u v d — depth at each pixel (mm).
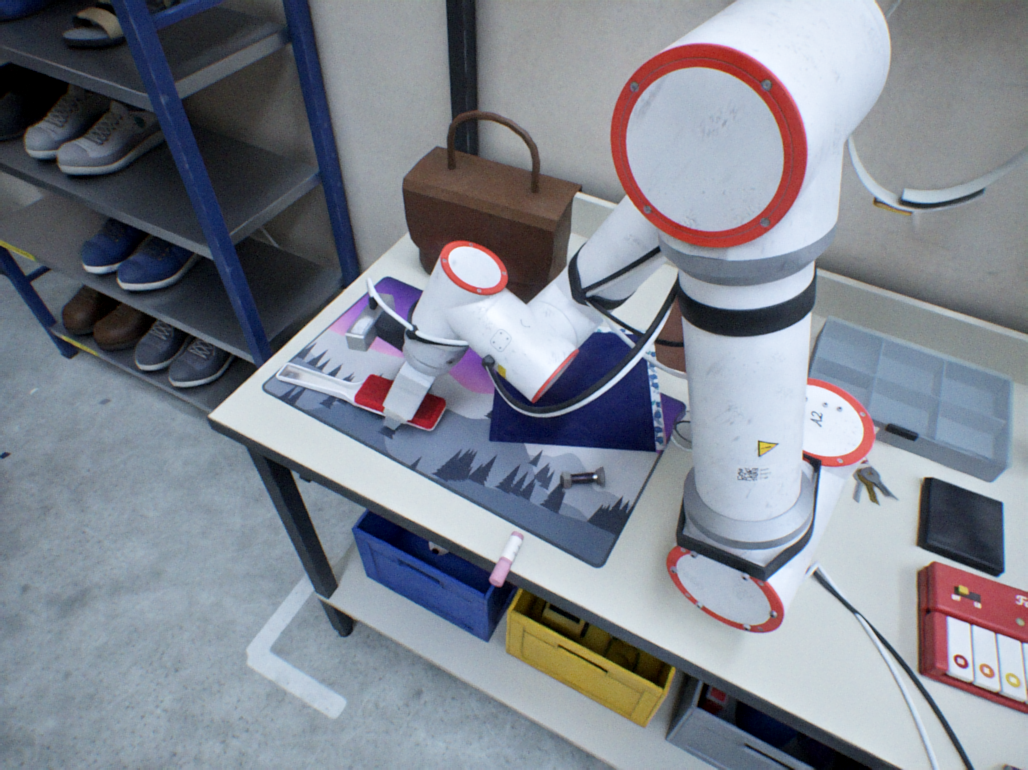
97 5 1165
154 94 1026
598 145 1138
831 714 698
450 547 825
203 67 1113
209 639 1554
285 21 1275
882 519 858
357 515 1786
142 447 1903
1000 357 1015
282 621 1589
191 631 1564
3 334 2176
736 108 342
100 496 1793
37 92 1514
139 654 1525
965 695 716
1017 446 947
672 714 1271
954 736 682
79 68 1092
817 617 767
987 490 895
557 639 1147
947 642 720
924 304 1025
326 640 1563
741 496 552
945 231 967
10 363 2094
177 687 1482
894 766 668
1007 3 768
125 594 1617
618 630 756
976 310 1023
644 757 1220
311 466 877
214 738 1417
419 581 1295
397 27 1168
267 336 1529
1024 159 759
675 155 379
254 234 1810
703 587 642
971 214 936
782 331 449
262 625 1580
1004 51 798
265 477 1056
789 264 404
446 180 1002
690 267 425
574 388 977
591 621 775
